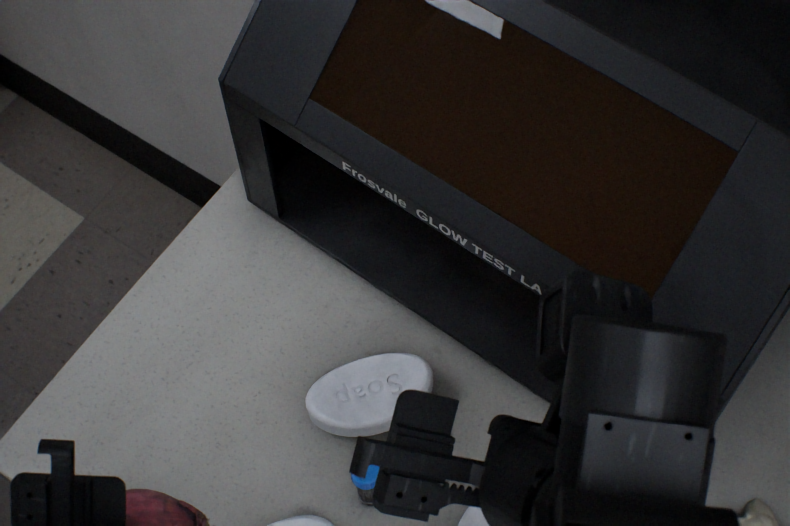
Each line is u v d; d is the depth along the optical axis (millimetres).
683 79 647
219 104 1642
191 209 1981
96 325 1874
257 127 793
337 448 817
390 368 817
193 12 1470
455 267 875
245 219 913
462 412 829
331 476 807
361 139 734
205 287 883
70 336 1865
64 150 2050
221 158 1792
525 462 492
